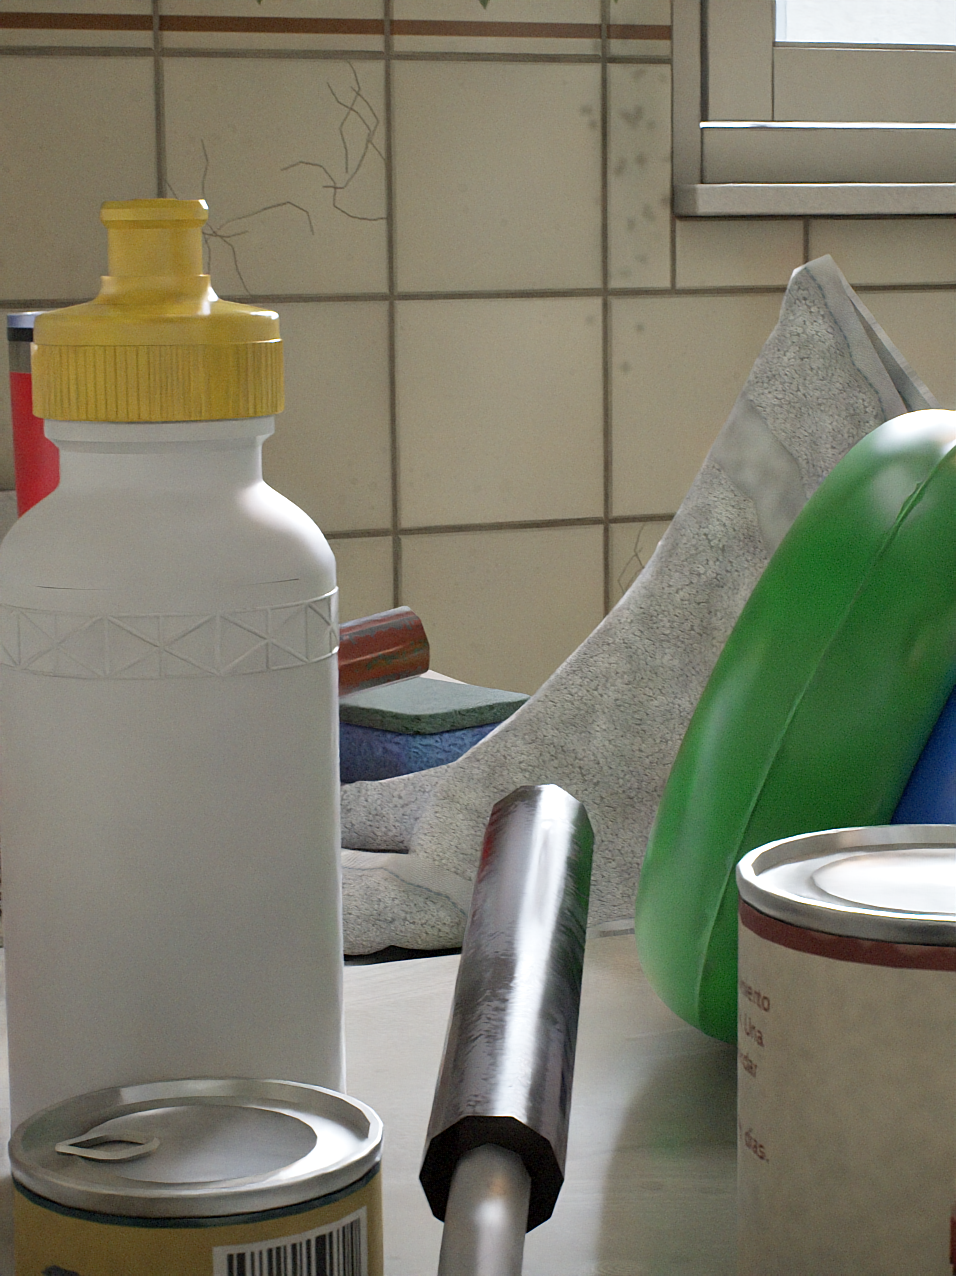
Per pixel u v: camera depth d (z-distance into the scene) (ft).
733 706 1.959
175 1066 1.802
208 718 1.774
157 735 1.769
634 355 6.044
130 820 1.778
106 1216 1.551
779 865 1.653
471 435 5.921
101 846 1.784
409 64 5.760
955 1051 1.488
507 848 1.704
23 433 3.447
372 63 5.728
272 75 5.649
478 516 5.951
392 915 2.655
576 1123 2.032
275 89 5.655
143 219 1.801
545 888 1.641
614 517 6.082
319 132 5.703
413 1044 2.235
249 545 1.785
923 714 1.951
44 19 5.453
